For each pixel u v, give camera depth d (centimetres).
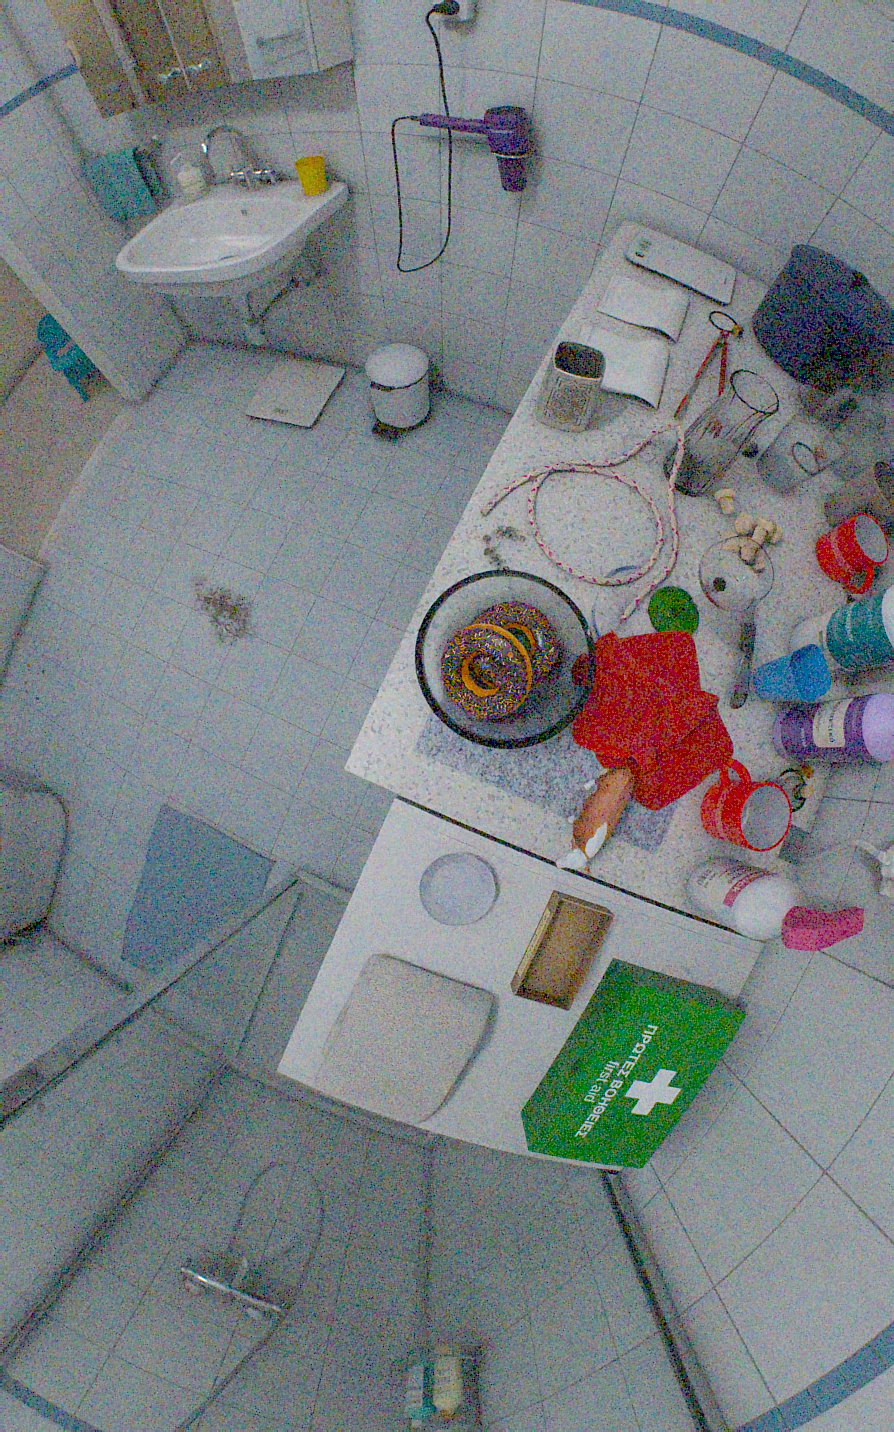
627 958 56.9
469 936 57.1
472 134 55.1
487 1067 55.7
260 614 151.2
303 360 158.5
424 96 46.3
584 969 54.5
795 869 57.6
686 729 54.6
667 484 61.3
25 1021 96.5
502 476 61.1
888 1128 22.9
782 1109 36.9
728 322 64.2
